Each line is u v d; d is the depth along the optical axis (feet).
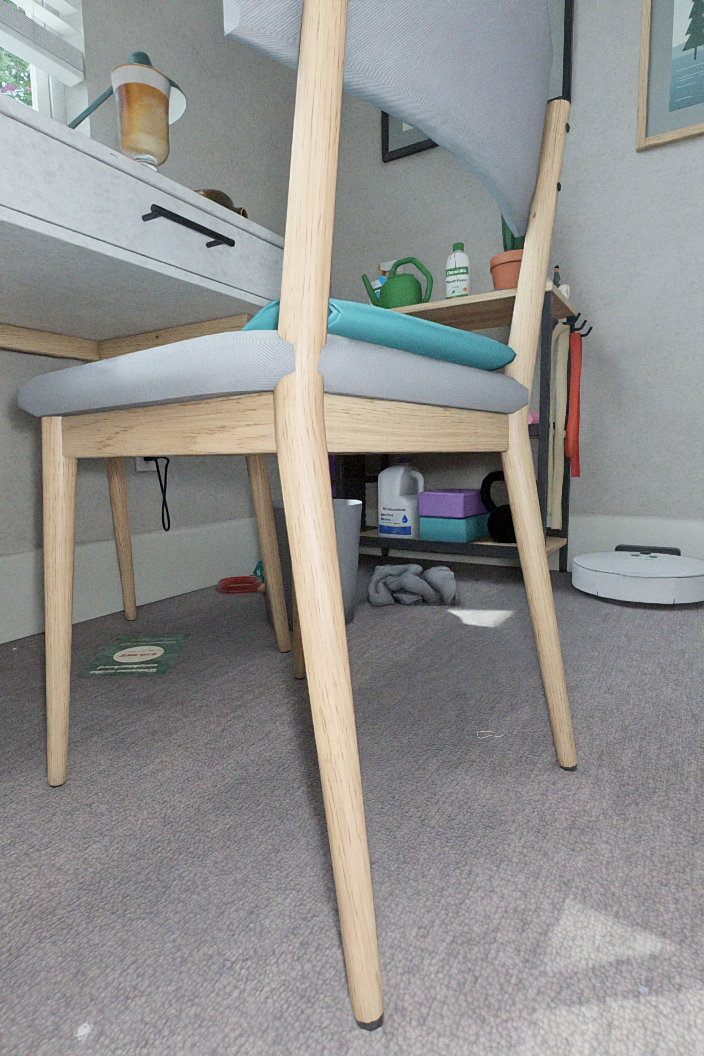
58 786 2.143
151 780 2.179
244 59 5.589
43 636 3.995
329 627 1.222
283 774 2.207
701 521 5.283
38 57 3.944
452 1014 1.249
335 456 5.982
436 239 6.321
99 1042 1.200
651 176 5.213
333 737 1.214
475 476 6.396
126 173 2.299
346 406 1.386
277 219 6.135
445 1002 1.277
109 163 2.222
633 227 5.332
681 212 5.126
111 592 4.565
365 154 6.644
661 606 4.537
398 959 1.388
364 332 1.427
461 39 1.374
